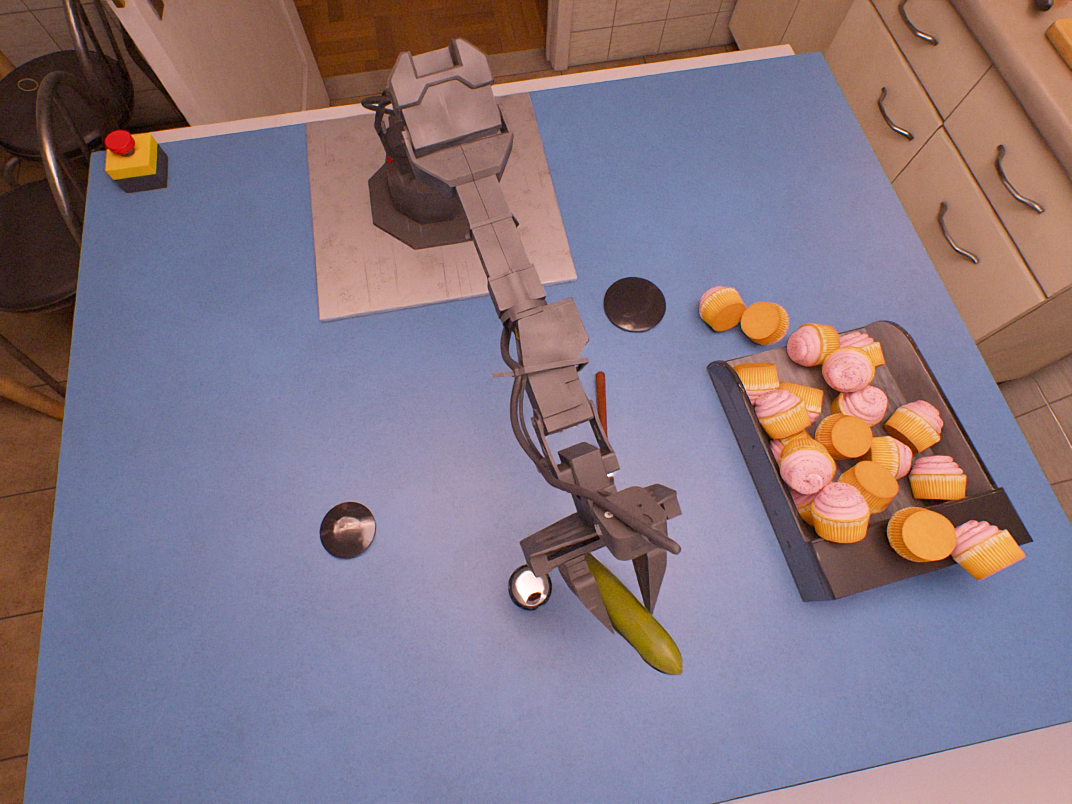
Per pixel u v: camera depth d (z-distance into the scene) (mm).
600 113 1039
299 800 660
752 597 740
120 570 751
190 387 845
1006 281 1138
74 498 785
